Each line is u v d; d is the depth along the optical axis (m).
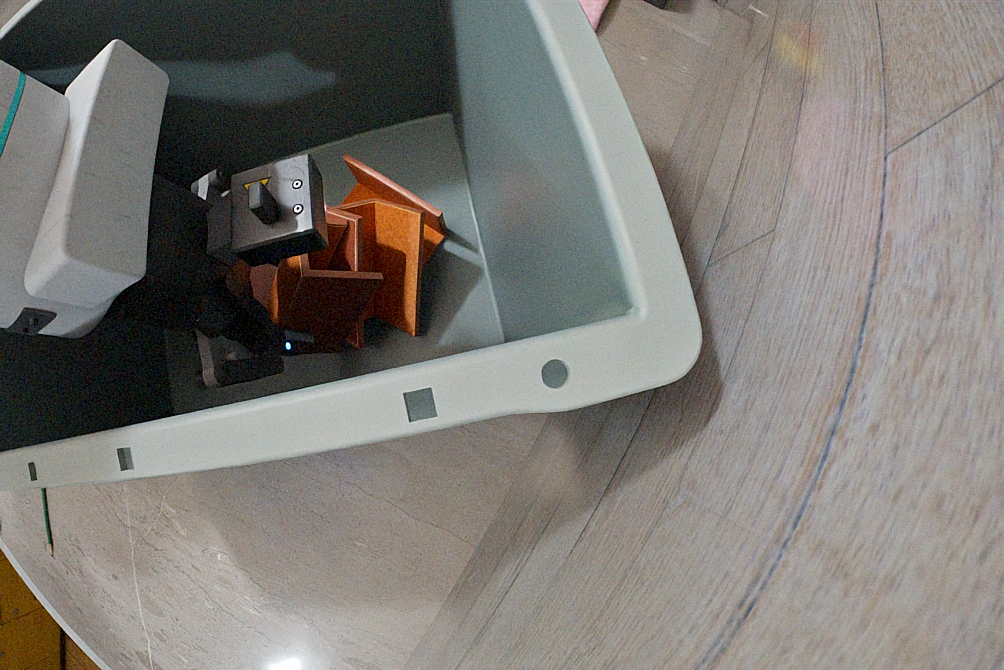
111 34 0.178
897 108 0.069
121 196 0.109
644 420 0.170
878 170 0.075
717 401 0.119
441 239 0.398
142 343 0.354
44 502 0.376
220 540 0.384
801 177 0.118
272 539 0.385
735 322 0.130
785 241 0.116
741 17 0.310
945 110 0.050
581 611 0.127
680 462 0.123
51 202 0.091
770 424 0.088
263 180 0.180
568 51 0.098
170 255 0.164
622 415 0.200
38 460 0.086
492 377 0.089
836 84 0.105
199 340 0.215
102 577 0.373
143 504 0.386
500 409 0.089
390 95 0.367
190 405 0.386
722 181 0.206
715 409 0.118
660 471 0.133
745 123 0.200
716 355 0.134
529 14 0.105
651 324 0.091
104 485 0.387
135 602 0.371
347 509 0.389
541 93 0.118
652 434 0.155
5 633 0.604
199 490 0.389
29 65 0.151
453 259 0.401
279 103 0.330
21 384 0.196
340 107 0.364
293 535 0.386
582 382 0.089
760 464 0.084
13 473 0.085
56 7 0.128
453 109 0.393
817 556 0.054
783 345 0.097
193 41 0.224
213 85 0.276
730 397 0.113
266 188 0.167
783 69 0.163
